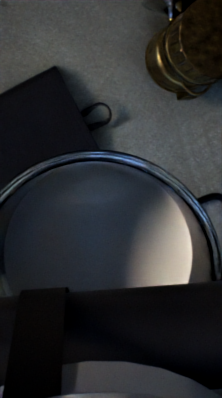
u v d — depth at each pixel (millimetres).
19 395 118
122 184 231
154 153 569
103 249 233
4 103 533
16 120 536
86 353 142
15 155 538
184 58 466
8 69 542
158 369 129
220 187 582
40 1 540
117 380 123
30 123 538
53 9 543
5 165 538
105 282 234
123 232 233
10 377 123
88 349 142
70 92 553
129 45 556
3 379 140
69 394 113
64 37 547
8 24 538
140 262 234
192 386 128
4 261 232
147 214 232
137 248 233
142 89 562
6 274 232
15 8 538
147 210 232
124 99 560
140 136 566
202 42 459
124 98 560
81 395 113
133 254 233
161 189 230
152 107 565
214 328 143
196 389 128
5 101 532
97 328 144
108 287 234
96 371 125
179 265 233
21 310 146
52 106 539
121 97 560
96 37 551
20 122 536
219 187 582
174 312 146
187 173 576
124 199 231
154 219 232
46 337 135
